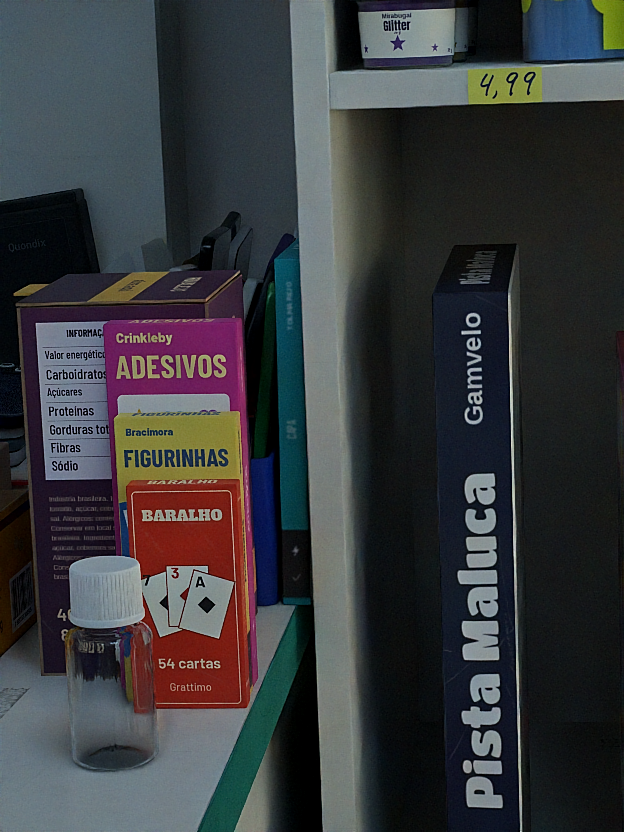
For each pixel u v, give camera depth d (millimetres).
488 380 1088
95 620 876
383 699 1301
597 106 1498
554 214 1516
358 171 1199
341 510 1093
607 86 1037
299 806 1269
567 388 1540
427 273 1535
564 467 1551
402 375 1494
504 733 1124
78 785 873
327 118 1055
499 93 1042
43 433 996
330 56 1064
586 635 1574
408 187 1525
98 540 1004
